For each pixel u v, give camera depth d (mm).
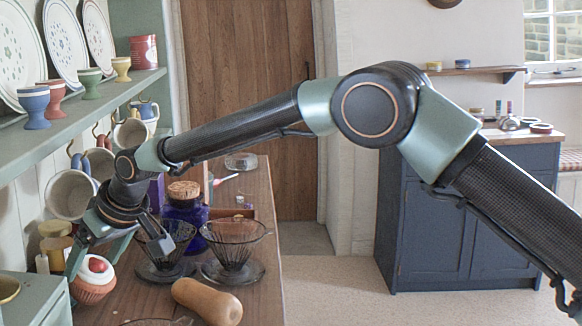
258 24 2708
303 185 2748
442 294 1748
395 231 1835
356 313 1781
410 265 1793
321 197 2669
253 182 1253
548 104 2036
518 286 1619
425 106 285
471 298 1661
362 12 2075
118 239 705
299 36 2625
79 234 635
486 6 1827
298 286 2085
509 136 1565
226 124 445
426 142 280
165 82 1524
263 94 2764
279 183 2805
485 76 1877
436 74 1873
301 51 2635
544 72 1987
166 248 570
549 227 223
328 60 2424
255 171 1341
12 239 873
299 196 2767
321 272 2164
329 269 2176
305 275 2168
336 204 2325
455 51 1921
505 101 1851
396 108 294
